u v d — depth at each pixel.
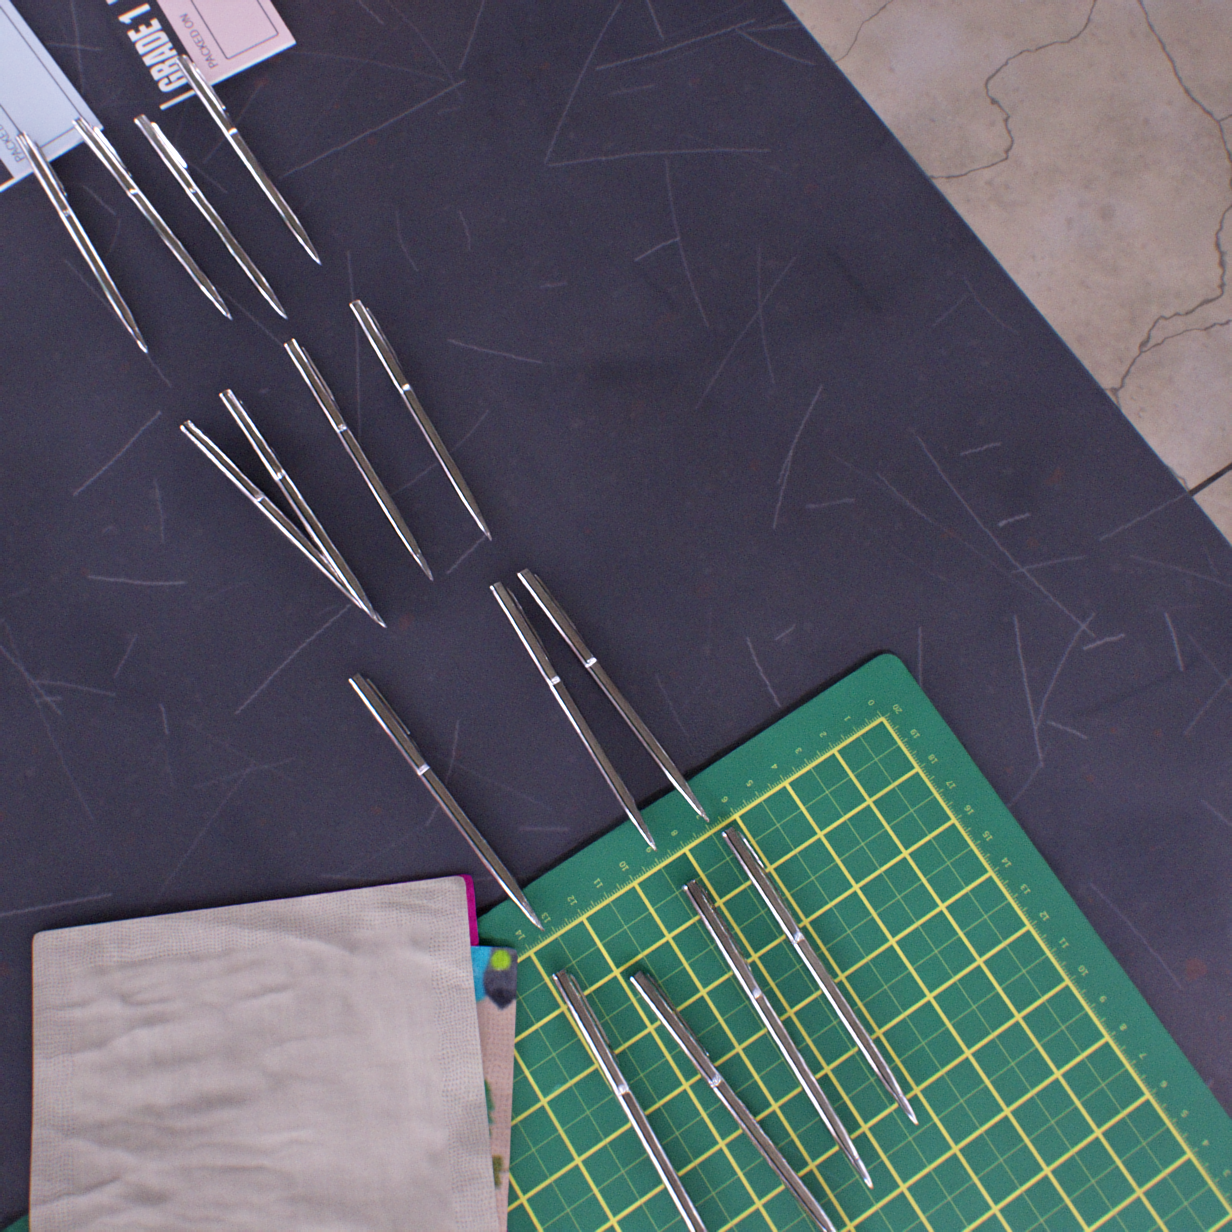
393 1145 0.415
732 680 0.464
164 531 0.480
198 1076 0.422
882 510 0.481
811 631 0.468
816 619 0.470
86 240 0.506
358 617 0.471
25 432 0.492
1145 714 0.459
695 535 0.479
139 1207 0.410
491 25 0.542
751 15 0.542
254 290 0.508
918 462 0.486
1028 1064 0.425
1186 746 0.456
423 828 0.450
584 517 0.481
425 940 0.433
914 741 0.454
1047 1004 0.430
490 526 0.480
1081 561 0.475
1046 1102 0.421
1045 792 0.452
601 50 0.538
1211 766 0.454
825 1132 0.419
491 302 0.506
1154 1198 0.413
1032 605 0.471
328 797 0.453
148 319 0.505
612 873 0.442
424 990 0.428
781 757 0.453
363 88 0.533
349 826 0.450
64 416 0.493
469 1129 0.416
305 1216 0.409
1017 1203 0.413
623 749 0.457
